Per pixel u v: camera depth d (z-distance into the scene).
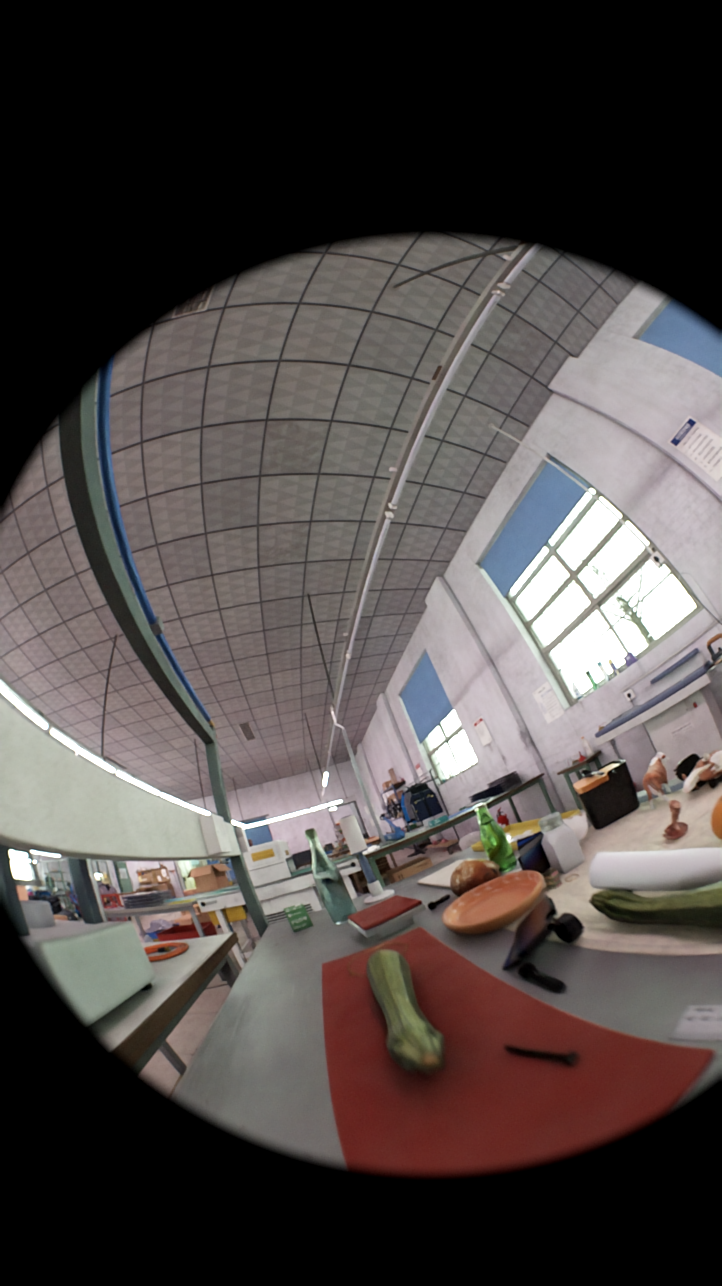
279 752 8.396
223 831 0.521
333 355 1.021
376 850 2.224
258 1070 0.067
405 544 3.548
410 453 0.962
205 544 2.167
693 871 0.149
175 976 0.218
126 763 4.563
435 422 2.004
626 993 0.099
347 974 0.216
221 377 0.750
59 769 0.099
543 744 3.415
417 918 0.446
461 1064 0.070
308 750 9.301
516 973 0.191
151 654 0.385
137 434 0.685
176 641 3.014
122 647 2.415
